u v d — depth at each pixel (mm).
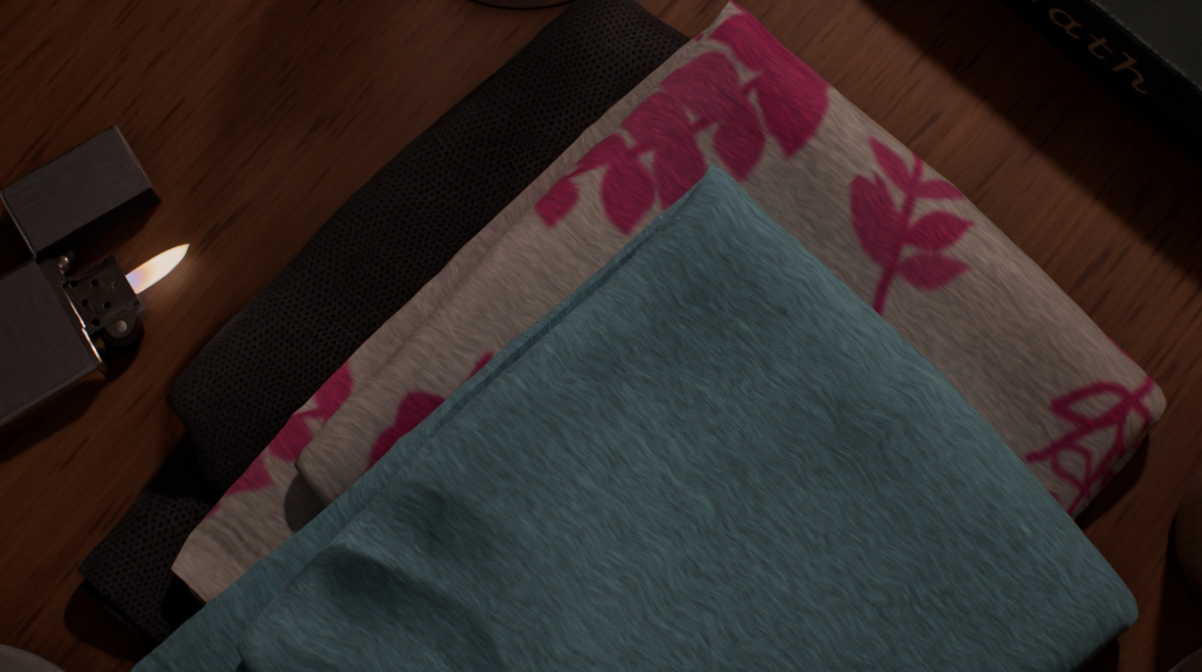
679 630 536
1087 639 536
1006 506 540
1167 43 567
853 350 545
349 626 541
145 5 616
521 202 576
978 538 539
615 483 544
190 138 605
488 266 562
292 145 603
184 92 609
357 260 570
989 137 599
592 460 545
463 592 541
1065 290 586
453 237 579
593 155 571
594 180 568
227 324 565
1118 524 568
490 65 609
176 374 586
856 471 542
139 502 565
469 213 580
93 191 588
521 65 586
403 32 612
